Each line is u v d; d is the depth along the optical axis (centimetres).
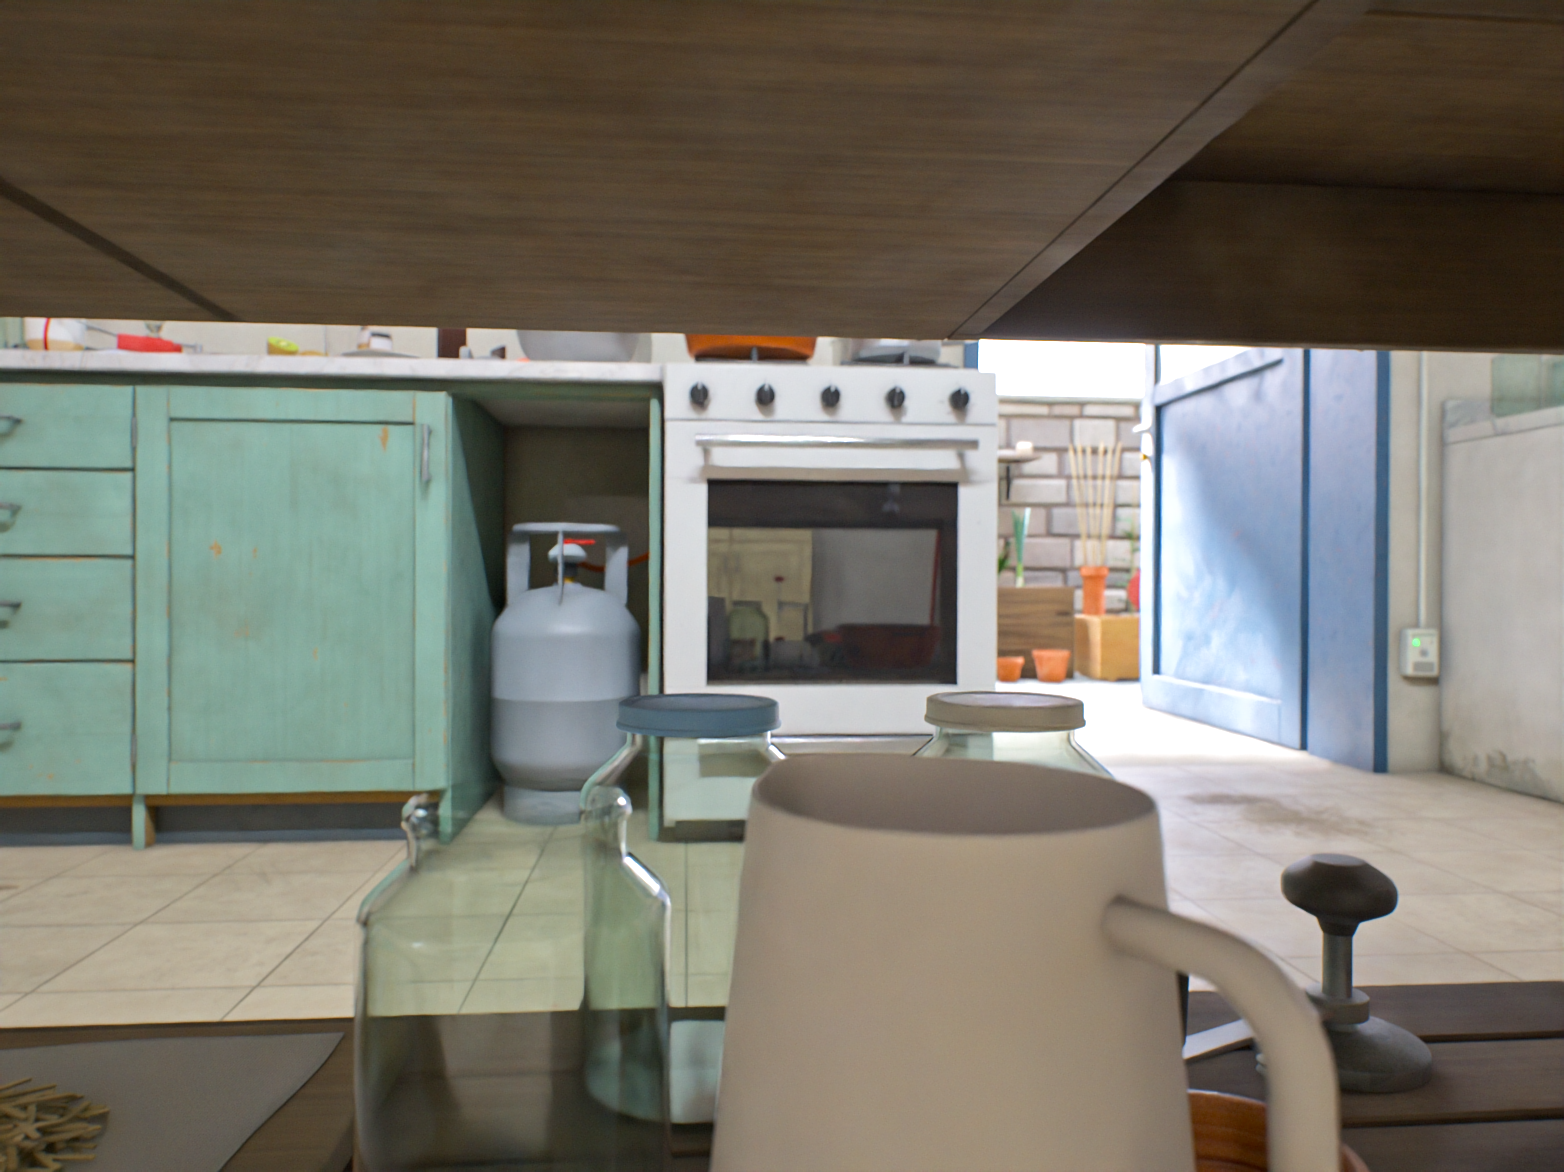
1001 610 516.1
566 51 35.3
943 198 48.8
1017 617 517.1
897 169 45.4
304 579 190.1
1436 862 184.5
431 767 191.6
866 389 193.8
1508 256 79.4
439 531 191.4
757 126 41.1
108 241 55.6
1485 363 272.3
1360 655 274.2
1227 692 342.0
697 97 38.7
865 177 46.3
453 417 195.2
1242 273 77.6
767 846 27.5
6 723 182.2
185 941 141.7
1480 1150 53.0
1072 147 43.0
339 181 47.0
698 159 44.4
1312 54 35.3
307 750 190.3
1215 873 176.9
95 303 68.3
